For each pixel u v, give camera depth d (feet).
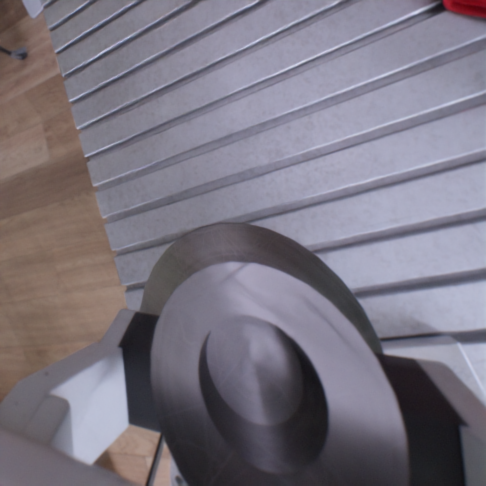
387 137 0.860
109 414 0.209
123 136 1.244
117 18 1.359
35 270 4.288
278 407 0.213
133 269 1.167
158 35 1.217
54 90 4.454
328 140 0.923
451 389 0.164
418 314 0.794
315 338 0.172
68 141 4.248
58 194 4.236
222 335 0.245
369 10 0.908
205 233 0.433
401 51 0.865
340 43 0.934
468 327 0.751
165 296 0.406
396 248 0.827
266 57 1.026
